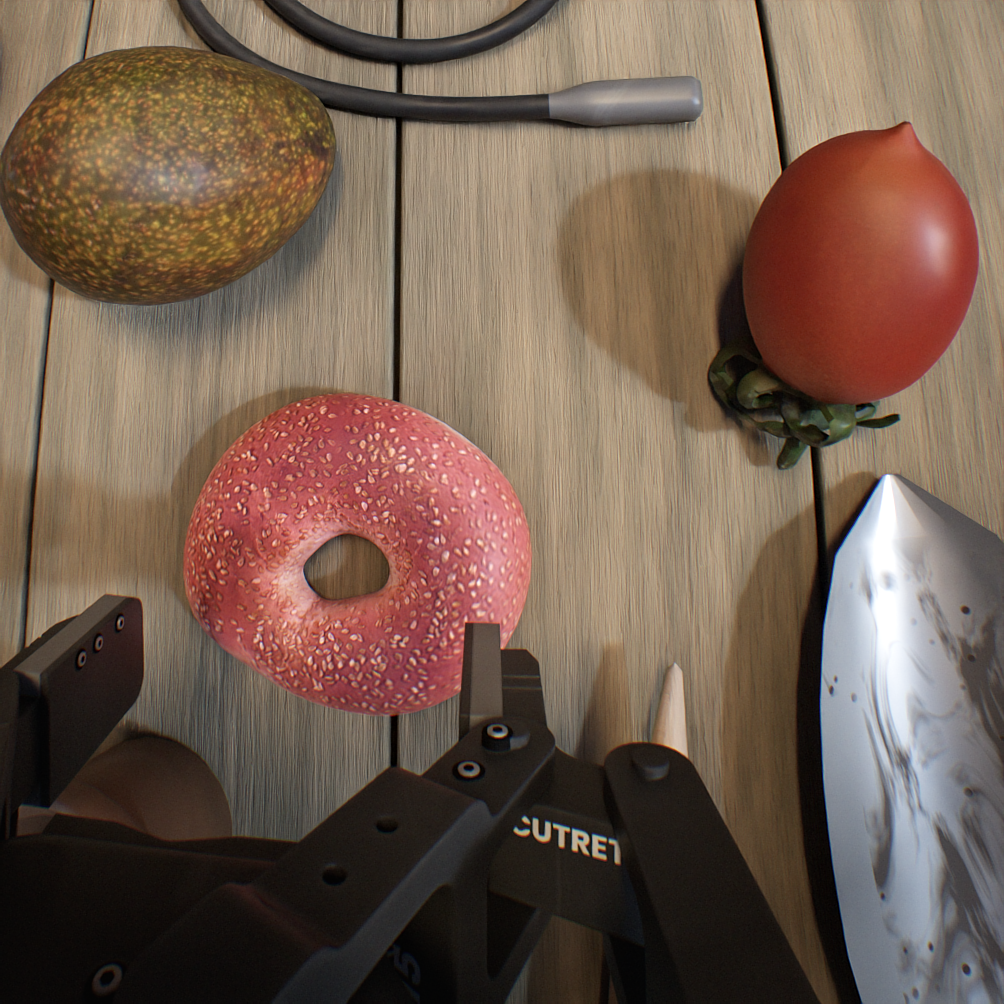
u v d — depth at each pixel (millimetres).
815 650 190
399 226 257
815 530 200
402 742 199
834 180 169
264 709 207
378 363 234
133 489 233
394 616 189
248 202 202
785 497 203
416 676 183
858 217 162
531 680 125
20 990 62
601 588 204
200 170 193
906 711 177
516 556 192
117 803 167
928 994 158
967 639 178
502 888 92
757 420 211
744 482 206
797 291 170
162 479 233
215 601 200
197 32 280
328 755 200
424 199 247
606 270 231
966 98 228
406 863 70
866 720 175
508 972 83
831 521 199
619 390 220
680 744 173
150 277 196
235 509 204
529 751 97
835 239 164
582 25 257
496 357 229
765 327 181
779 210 179
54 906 70
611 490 212
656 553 205
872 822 167
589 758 190
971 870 166
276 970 56
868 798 169
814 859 174
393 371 235
